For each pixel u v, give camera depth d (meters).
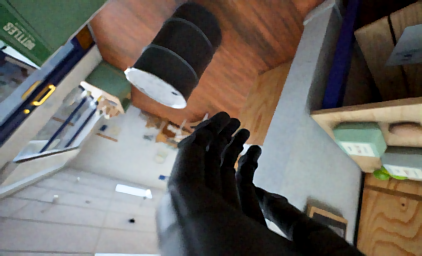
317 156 0.555
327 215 0.541
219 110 2.634
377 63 0.618
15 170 1.896
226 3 0.914
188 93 1.007
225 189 0.085
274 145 0.524
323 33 0.627
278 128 0.550
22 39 0.669
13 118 1.523
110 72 2.528
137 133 5.490
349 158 0.735
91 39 1.901
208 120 0.094
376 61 0.612
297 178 0.478
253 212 0.084
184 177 0.052
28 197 2.489
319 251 0.053
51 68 1.793
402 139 0.429
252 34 1.041
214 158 0.094
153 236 2.789
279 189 0.427
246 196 0.096
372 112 0.375
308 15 0.779
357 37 0.559
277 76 1.138
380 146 0.411
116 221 2.793
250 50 1.175
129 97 4.003
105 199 3.432
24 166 2.034
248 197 0.095
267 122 0.956
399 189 0.693
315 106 0.556
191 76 0.966
